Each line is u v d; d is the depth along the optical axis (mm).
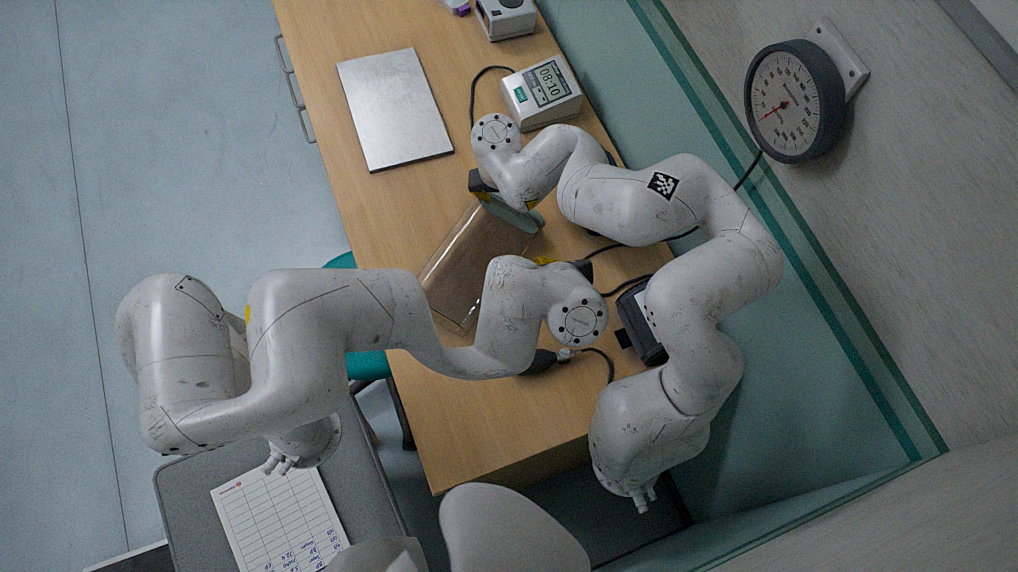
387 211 1355
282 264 2083
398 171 1400
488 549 324
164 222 2107
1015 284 687
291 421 577
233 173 2211
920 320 827
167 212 2124
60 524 1696
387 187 1380
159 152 2220
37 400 1827
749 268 696
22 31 2394
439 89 1508
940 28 678
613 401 801
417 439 1160
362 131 1421
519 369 760
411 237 1334
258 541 1280
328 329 592
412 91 1482
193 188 2172
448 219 1360
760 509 1294
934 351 821
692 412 788
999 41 614
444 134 1438
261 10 2543
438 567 1744
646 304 697
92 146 2206
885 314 882
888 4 728
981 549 346
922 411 871
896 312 862
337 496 1347
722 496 1560
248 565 1260
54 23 2424
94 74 2337
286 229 2138
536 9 1650
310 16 1570
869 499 740
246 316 591
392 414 1910
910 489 674
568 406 1212
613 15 1338
